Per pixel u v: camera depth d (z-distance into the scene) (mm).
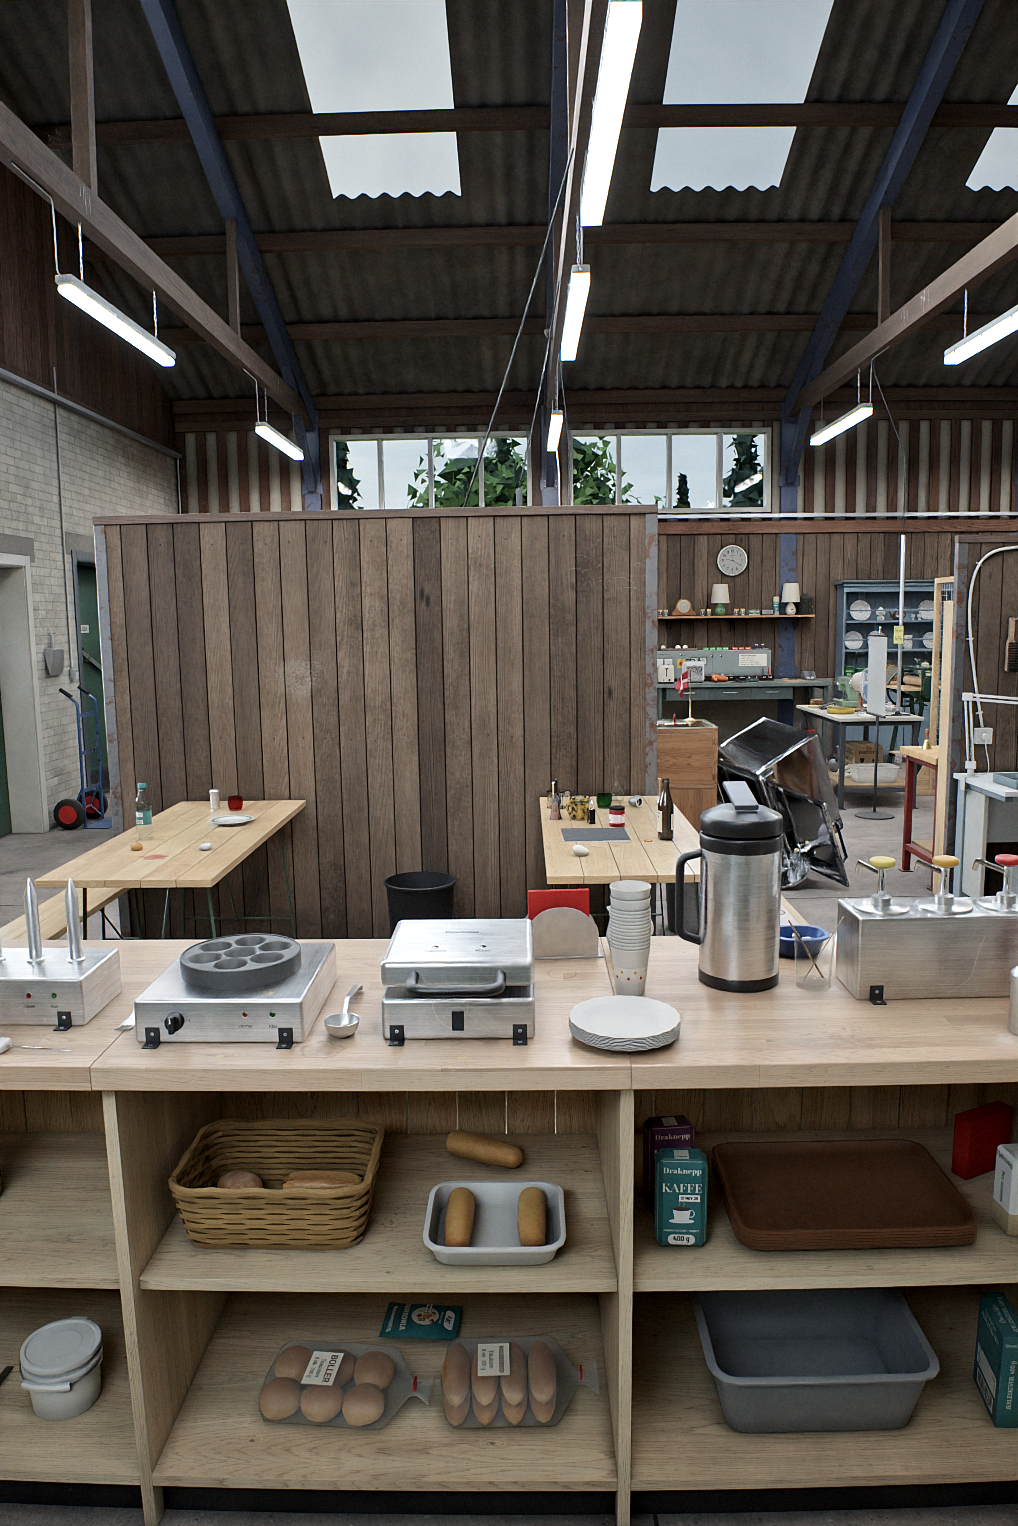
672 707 11294
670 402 10830
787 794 5995
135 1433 1709
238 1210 1756
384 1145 2144
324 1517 1760
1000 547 5259
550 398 9693
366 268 8996
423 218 8432
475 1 6539
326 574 4672
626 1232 1641
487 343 10067
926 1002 1762
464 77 7139
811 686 11060
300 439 10463
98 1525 1738
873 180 8013
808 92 7228
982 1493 1743
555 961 2019
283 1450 1778
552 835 3912
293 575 4674
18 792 7824
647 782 4771
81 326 8654
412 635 4701
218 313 9601
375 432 10999
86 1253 1769
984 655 5336
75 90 5121
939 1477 1695
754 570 11080
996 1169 1805
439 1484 1712
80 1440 1796
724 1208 1889
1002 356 10249
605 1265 1726
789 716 11281
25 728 7755
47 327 8015
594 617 4676
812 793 6347
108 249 5563
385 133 7427
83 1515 1758
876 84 7178
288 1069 1549
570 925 2028
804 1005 1763
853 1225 1768
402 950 1681
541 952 2032
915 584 10798
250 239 8297
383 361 10354
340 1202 1744
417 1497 1761
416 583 4670
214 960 1769
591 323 9655
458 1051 1601
